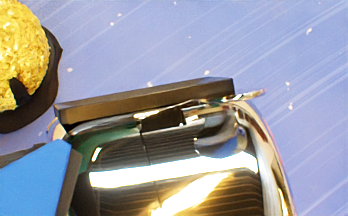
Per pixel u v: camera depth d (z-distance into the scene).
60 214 0.094
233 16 0.368
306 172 0.347
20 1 0.361
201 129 0.118
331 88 0.361
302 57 0.364
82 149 0.116
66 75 0.351
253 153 0.116
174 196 0.112
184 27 0.364
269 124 0.352
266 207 0.113
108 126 0.119
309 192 0.344
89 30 0.359
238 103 0.123
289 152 0.349
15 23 0.317
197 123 0.119
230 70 0.359
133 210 0.110
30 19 0.325
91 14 0.362
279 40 0.366
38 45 0.325
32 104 0.340
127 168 0.113
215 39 0.363
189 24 0.365
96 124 0.120
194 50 0.361
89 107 0.121
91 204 0.111
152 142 0.116
